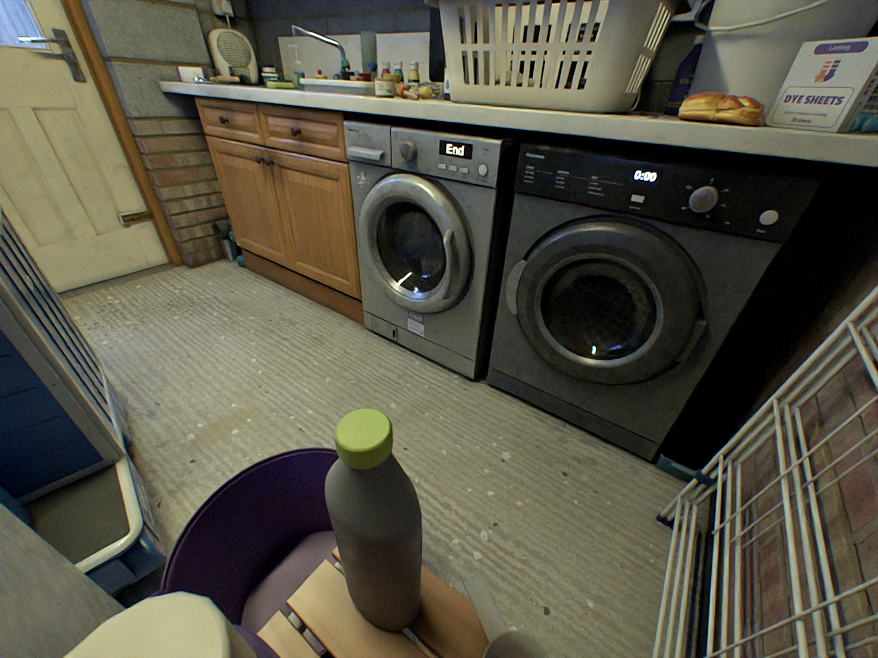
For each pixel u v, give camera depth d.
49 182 1.650
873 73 0.576
